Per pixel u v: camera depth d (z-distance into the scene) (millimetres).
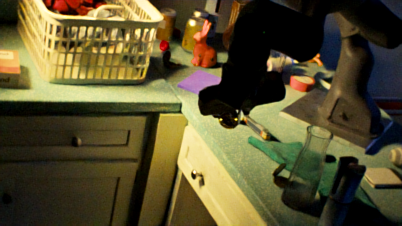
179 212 2236
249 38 1334
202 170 1970
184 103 2068
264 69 1428
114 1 2409
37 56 2136
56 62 1956
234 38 1350
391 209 1743
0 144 1932
